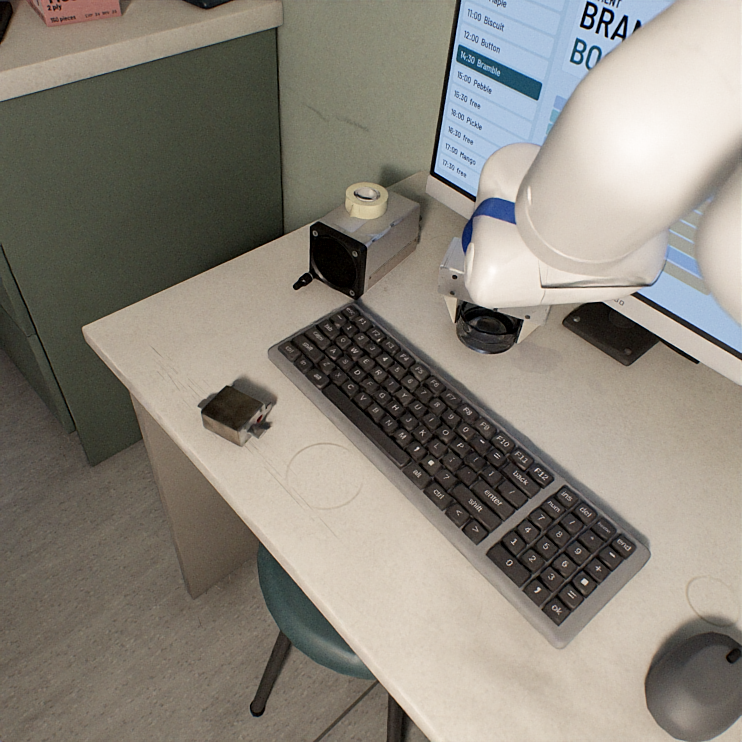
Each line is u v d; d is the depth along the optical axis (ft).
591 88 1.015
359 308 2.758
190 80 3.806
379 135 3.804
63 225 3.784
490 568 2.037
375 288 2.950
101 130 3.617
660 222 1.098
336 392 2.440
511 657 1.908
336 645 2.692
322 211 4.584
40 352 4.180
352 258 2.732
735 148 0.982
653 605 2.040
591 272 1.447
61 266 3.925
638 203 1.030
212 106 3.999
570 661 1.912
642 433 2.486
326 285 2.943
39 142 3.431
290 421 2.420
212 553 4.272
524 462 2.262
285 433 2.382
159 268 4.424
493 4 2.234
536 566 2.025
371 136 3.858
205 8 3.705
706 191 1.024
